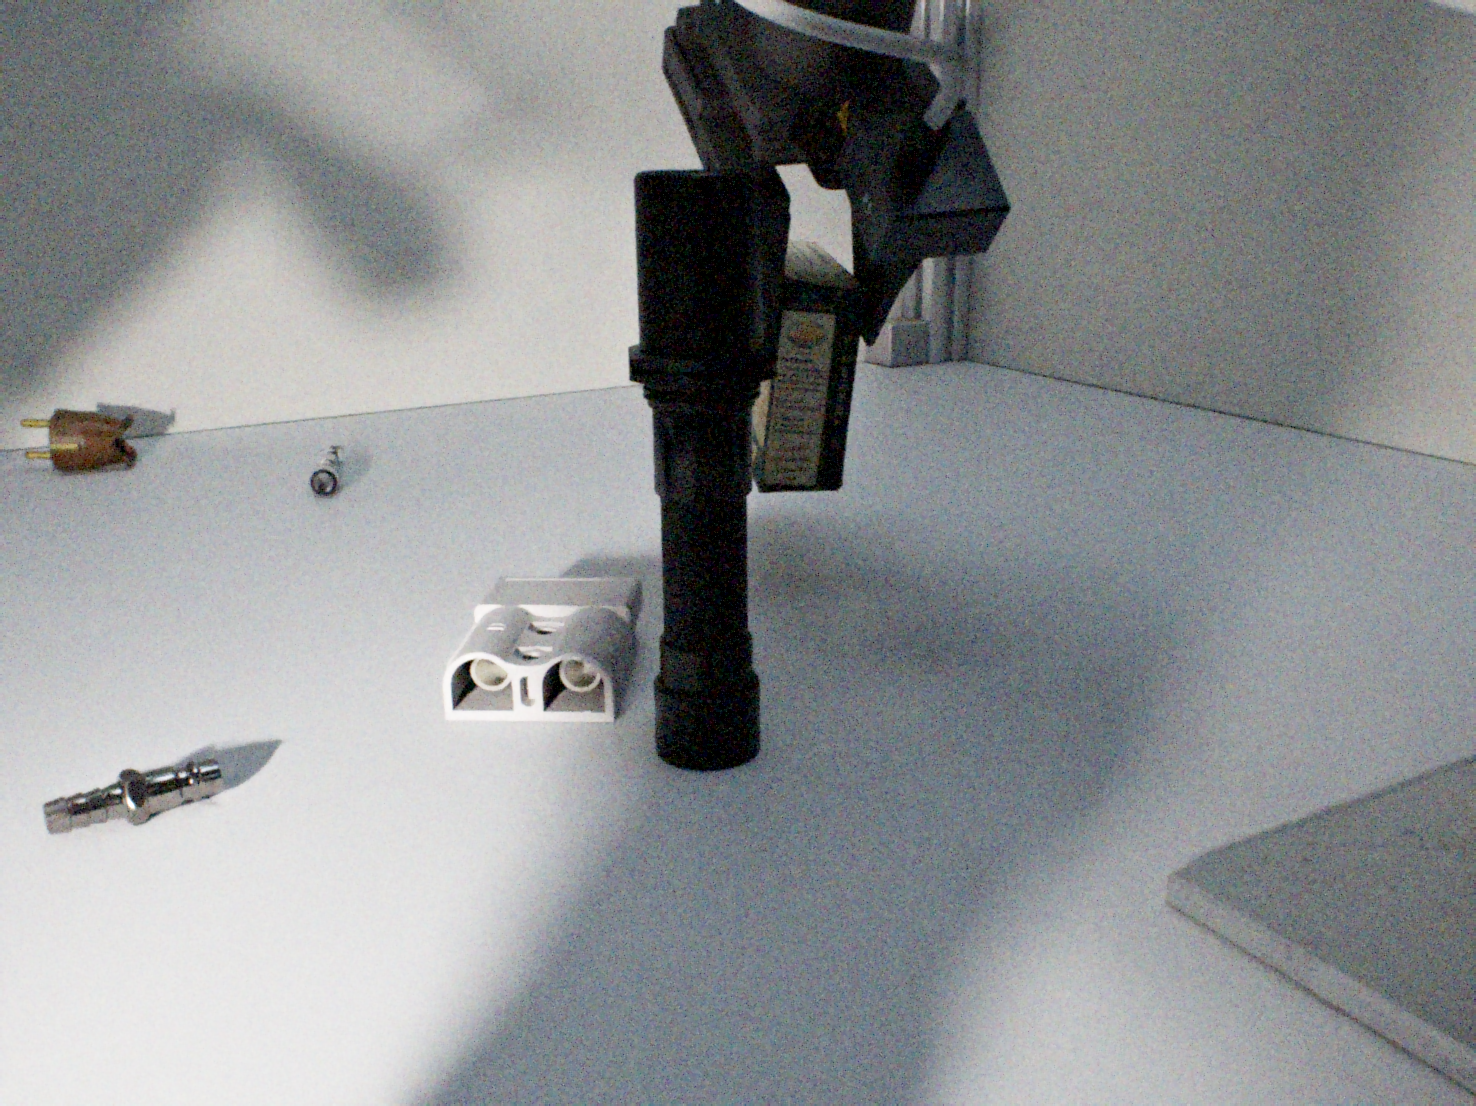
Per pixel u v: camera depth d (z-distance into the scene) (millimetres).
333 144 880
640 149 985
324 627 521
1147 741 415
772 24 457
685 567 384
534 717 433
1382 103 769
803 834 361
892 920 321
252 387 896
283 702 451
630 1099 262
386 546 626
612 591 484
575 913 326
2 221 801
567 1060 273
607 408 946
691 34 502
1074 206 996
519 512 681
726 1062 272
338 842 360
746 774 396
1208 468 755
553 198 962
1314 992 290
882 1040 278
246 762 408
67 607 548
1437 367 765
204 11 824
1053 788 385
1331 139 801
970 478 739
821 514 671
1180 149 902
